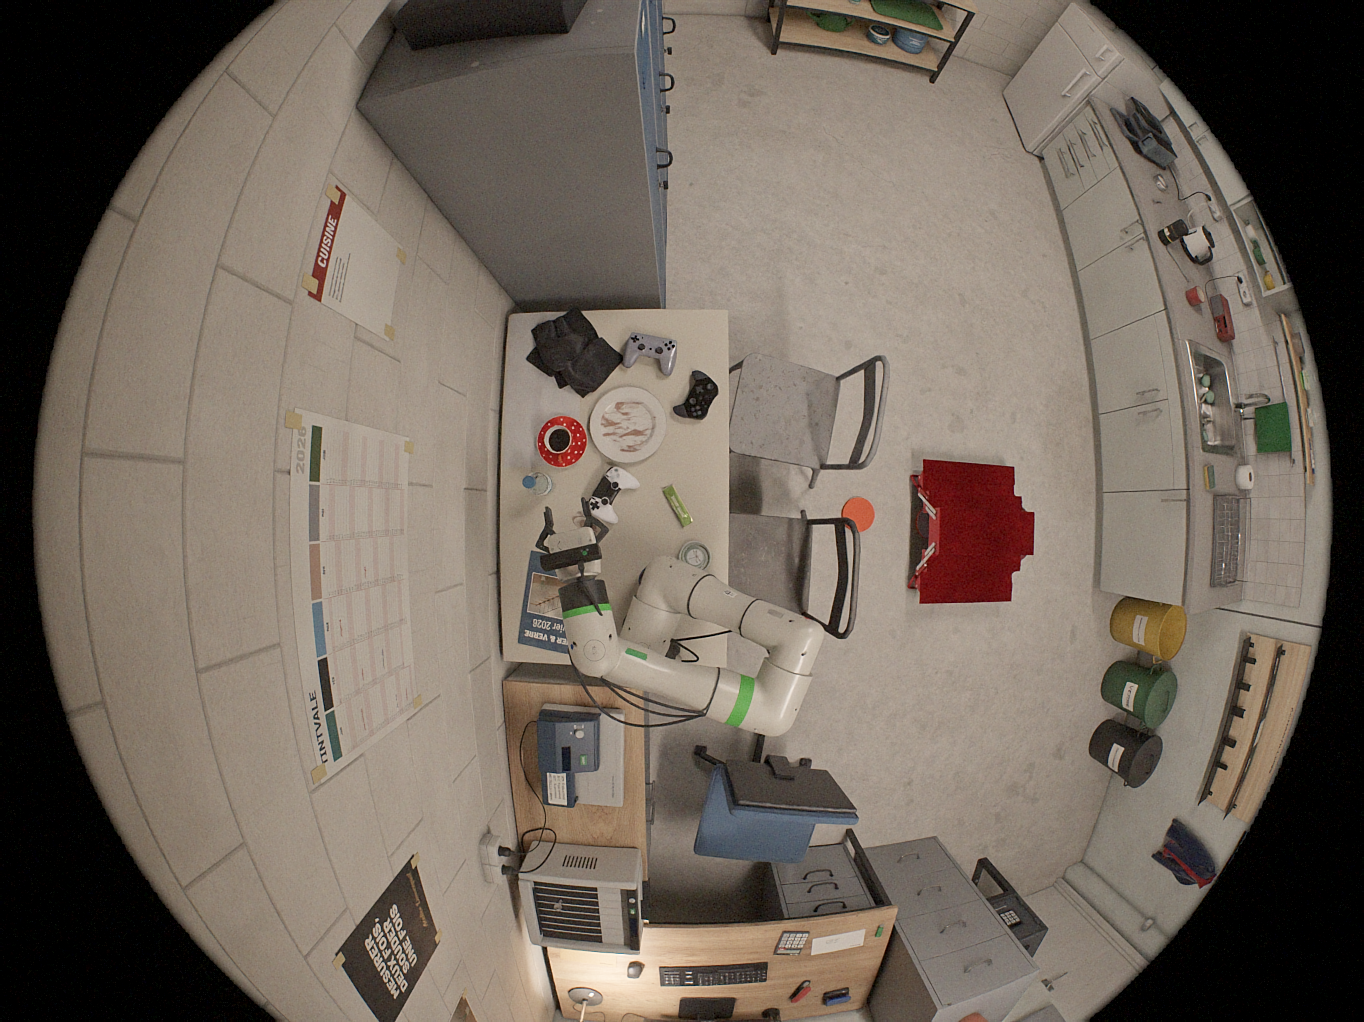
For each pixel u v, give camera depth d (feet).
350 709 2.742
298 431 2.343
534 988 5.183
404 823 3.157
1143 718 6.535
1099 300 7.091
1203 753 5.281
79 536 0.846
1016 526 7.030
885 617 8.069
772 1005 5.641
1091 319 7.433
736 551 6.593
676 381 5.641
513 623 5.641
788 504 8.069
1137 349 6.290
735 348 8.069
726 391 5.641
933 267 8.069
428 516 4.040
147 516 1.276
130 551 1.165
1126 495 6.908
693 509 5.641
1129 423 6.739
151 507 1.301
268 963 1.160
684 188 8.069
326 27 1.460
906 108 8.069
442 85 2.212
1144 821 6.396
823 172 8.069
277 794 1.883
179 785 1.189
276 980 1.115
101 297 0.781
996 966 4.215
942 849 7.585
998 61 7.656
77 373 0.740
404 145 2.729
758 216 8.069
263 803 1.749
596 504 5.478
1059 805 8.069
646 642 4.811
